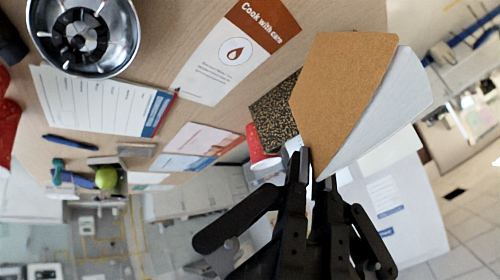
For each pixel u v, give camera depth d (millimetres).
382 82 76
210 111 323
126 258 1418
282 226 83
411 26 1064
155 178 580
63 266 785
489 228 698
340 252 66
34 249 624
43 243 733
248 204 88
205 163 580
